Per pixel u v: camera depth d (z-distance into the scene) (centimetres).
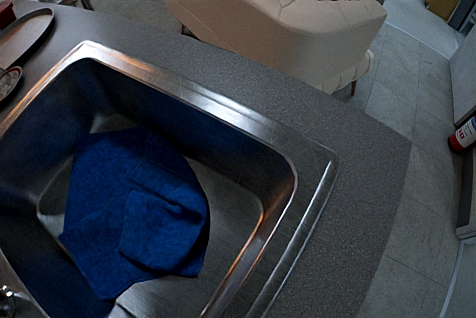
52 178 44.9
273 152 29.8
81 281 33.3
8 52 42.9
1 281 20.3
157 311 34.6
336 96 149.1
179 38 39.3
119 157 47.2
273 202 36.6
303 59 81.5
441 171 123.6
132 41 39.5
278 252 23.5
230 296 23.1
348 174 27.5
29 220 37.5
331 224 24.9
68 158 47.2
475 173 108.7
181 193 41.0
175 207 40.3
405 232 108.1
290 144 29.1
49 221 41.1
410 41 186.2
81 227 38.9
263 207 42.6
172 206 40.3
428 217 110.9
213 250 39.6
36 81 36.4
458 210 110.8
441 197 115.8
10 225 29.9
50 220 41.2
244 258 34.0
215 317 22.5
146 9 202.9
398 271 99.1
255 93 33.1
